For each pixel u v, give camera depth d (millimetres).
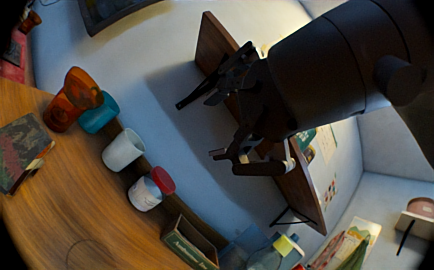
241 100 121
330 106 55
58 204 74
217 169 443
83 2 158
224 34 216
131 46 336
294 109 67
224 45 235
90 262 64
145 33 348
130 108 350
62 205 79
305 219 466
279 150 96
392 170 638
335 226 819
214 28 217
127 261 112
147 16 343
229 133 455
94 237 96
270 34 519
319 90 53
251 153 484
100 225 120
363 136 871
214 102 180
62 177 101
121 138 238
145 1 243
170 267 171
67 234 62
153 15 350
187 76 406
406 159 470
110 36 303
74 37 240
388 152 649
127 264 107
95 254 78
